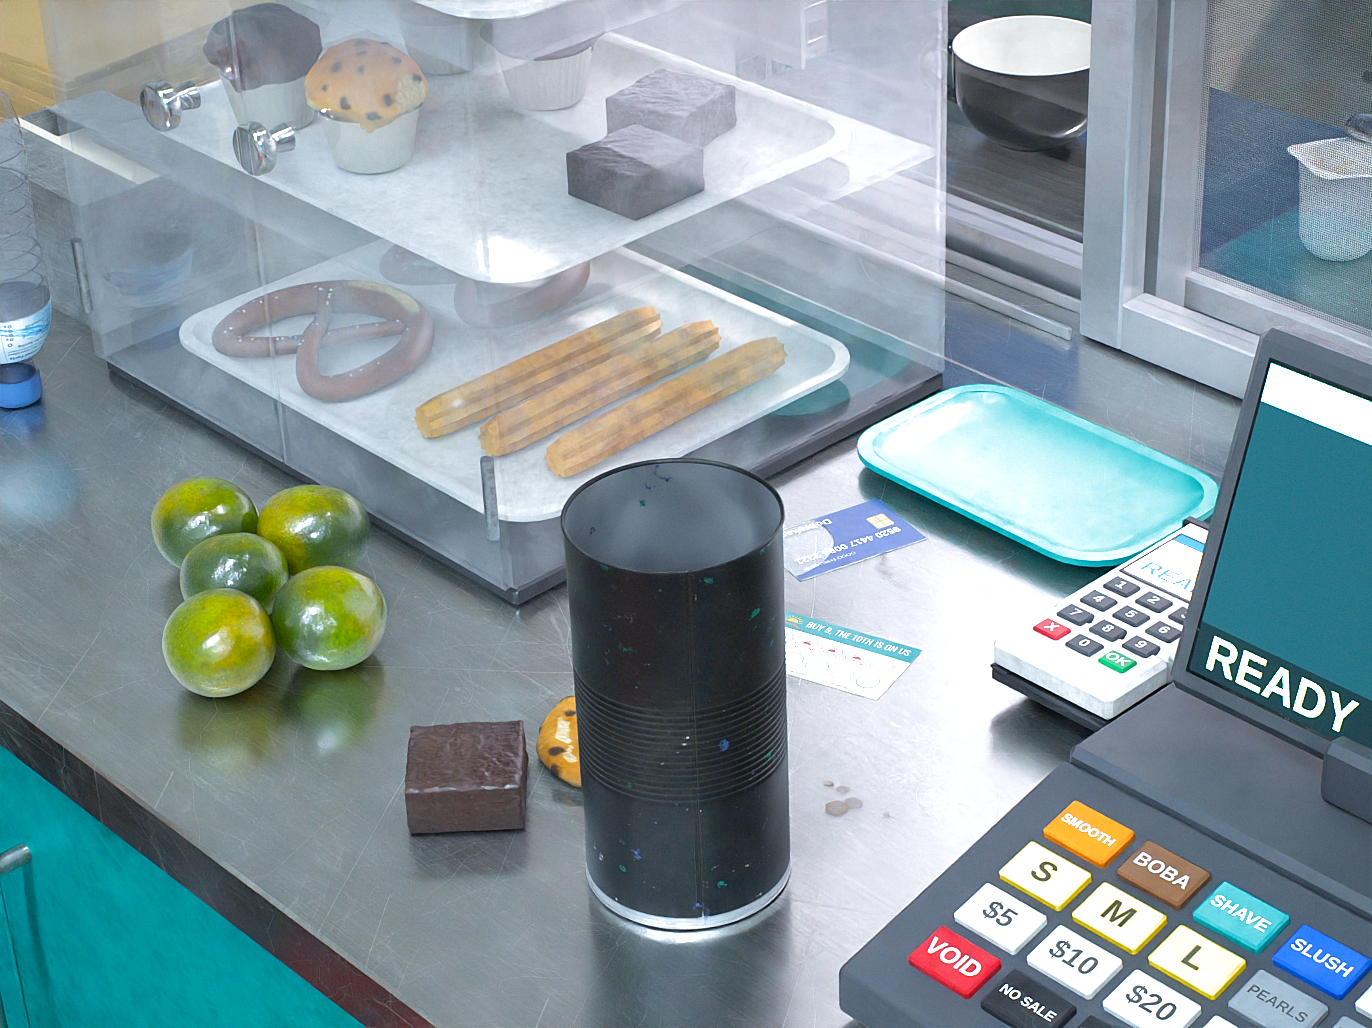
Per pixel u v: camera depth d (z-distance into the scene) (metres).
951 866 1.282
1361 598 1.246
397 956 1.315
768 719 1.287
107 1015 1.629
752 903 1.328
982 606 1.556
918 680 1.496
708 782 1.281
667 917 1.321
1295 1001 1.178
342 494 1.595
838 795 1.410
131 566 1.627
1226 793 1.280
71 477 1.721
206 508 1.585
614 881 1.326
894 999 1.230
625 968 1.301
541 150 1.705
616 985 1.291
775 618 1.267
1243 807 1.271
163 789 1.437
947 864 1.359
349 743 1.466
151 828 1.430
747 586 1.239
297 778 1.441
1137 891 1.248
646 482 1.310
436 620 1.565
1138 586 1.493
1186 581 1.498
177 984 1.532
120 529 1.664
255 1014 1.468
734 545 1.319
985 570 1.588
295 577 1.515
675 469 1.308
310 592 1.499
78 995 1.652
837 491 1.670
